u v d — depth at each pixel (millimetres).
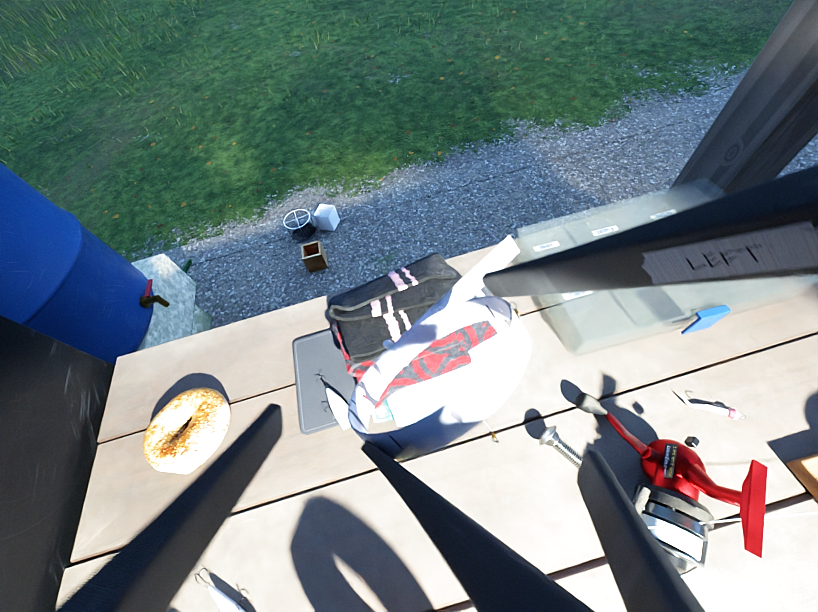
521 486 334
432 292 395
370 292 420
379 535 329
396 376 361
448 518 70
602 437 347
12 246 746
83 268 896
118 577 58
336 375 420
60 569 358
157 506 372
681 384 363
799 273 73
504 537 314
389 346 177
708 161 552
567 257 109
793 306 391
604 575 290
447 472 350
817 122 461
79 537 366
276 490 363
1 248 728
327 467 369
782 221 68
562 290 121
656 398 359
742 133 495
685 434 338
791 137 473
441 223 1727
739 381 357
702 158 560
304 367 432
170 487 381
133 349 1032
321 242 1776
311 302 493
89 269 913
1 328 370
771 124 459
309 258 1591
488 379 104
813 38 398
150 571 61
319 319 475
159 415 393
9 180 791
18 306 765
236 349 467
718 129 524
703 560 275
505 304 136
